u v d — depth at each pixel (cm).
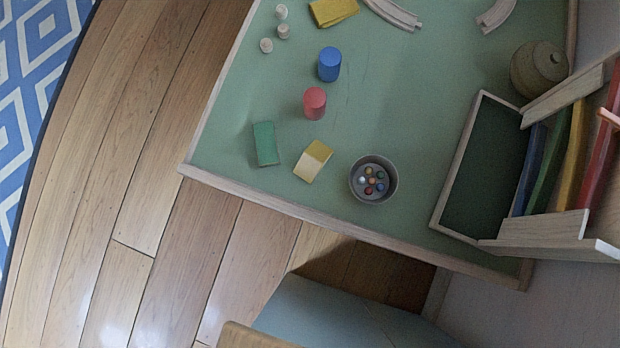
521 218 56.3
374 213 72.9
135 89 134.8
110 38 138.1
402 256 126.6
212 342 121.4
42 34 138.1
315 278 125.3
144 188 129.2
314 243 127.0
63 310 121.8
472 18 79.6
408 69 77.4
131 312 122.4
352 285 125.0
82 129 132.3
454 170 71.0
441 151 74.8
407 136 75.2
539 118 63.1
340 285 125.1
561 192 48.4
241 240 126.9
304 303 79.0
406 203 73.2
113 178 129.6
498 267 71.4
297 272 125.5
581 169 49.4
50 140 131.6
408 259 126.4
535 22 79.9
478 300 90.4
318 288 110.0
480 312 86.6
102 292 123.2
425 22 79.2
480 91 73.5
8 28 139.0
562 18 80.3
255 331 40.5
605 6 67.5
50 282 123.3
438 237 72.2
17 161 129.6
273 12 79.1
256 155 74.4
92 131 132.2
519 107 76.5
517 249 55.1
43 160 130.3
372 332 71.3
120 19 139.4
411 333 83.0
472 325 87.9
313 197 73.2
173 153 131.2
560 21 80.2
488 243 64.0
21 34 138.4
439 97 76.5
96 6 140.1
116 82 135.2
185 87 134.9
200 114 133.4
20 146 130.6
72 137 131.8
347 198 73.3
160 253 125.8
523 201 60.3
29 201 127.8
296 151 74.5
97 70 136.0
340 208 73.0
